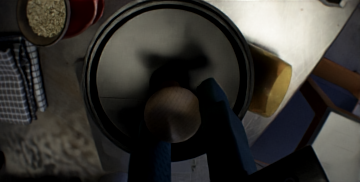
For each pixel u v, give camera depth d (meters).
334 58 1.104
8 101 0.388
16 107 0.390
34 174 0.535
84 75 0.185
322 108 0.364
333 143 0.354
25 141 0.498
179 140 0.139
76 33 0.316
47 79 0.429
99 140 0.433
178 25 0.184
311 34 0.334
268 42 0.350
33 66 0.400
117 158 0.442
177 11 0.181
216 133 0.112
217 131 0.113
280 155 1.058
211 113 0.123
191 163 0.445
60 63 0.413
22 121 0.400
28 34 0.285
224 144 0.104
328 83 0.955
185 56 0.192
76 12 0.286
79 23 0.301
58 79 0.425
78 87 0.424
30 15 0.282
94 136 0.432
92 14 0.319
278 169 0.067
